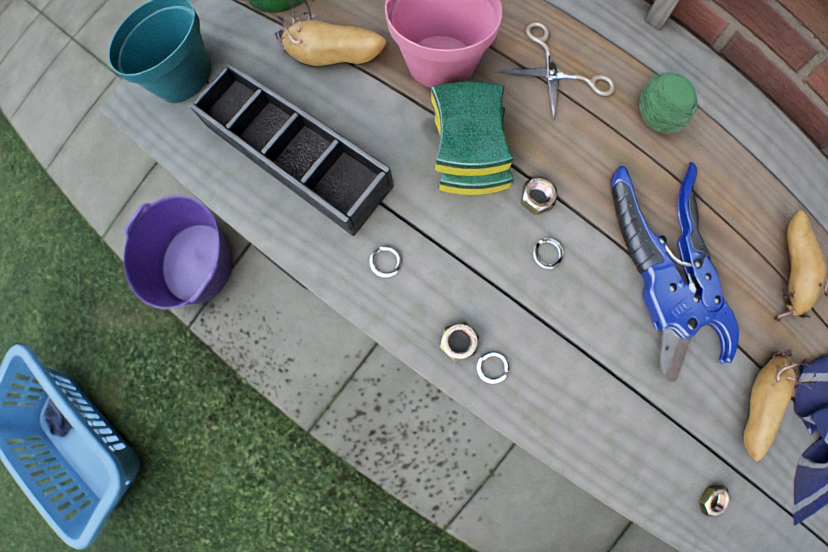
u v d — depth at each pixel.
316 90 0.521
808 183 0.492
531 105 0.512
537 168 0.499
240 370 1.306
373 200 0.468
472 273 0.481
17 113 1.505
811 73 0.431
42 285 1.364
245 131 0.489
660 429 0.448
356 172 0.477
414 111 0.513
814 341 0.456
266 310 1.335
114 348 1.322
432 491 1.238
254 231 0.494
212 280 1.207
